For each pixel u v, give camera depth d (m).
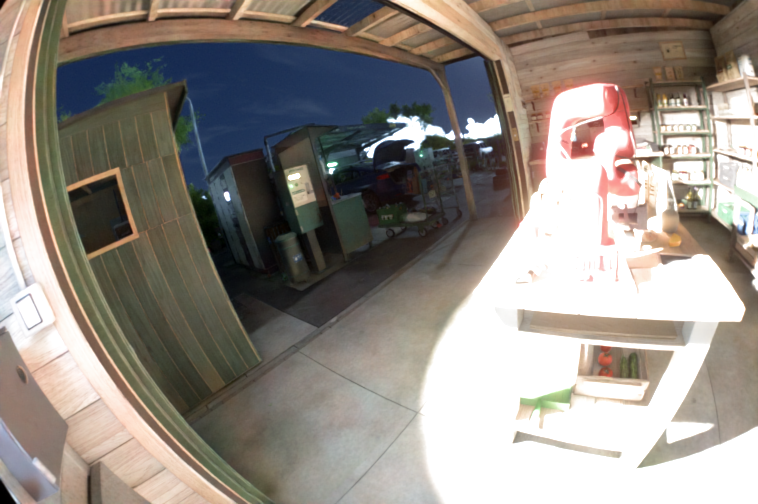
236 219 4.135
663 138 2.050
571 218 0.766
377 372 1.564
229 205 4.141
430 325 1.917
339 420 1.238
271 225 3.940
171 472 0.354
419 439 1.038
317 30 1.871
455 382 1.333
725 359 0.618
